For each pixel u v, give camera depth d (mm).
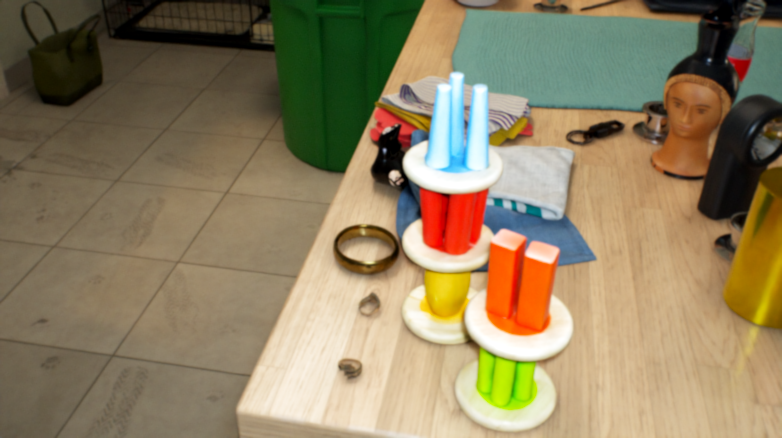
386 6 2321
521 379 568
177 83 3331
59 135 2903
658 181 883
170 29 3685
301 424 577
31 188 2574
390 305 690
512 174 862
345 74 2454
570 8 1419
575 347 646
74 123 2991
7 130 2933
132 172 2673
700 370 625
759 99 757
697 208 829
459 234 597
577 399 596
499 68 1158
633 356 638
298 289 708
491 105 991
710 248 771
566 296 704
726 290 696
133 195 2544
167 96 3214
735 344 652
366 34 2363
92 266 2211
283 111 2732
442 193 624
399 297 700
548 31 1300
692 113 842
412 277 725
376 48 2392
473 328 538
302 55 2474
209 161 2746
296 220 2427
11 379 1831
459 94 571
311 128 2619
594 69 1159
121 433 1696
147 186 2594
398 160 843
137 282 2151
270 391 600
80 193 2551
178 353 1912
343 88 2484
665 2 1409
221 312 2046
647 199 850
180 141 2873
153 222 2409
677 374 621
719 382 614
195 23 3811
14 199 2514
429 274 640
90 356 1899
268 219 2430
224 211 2467
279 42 2549
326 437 580
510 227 791
